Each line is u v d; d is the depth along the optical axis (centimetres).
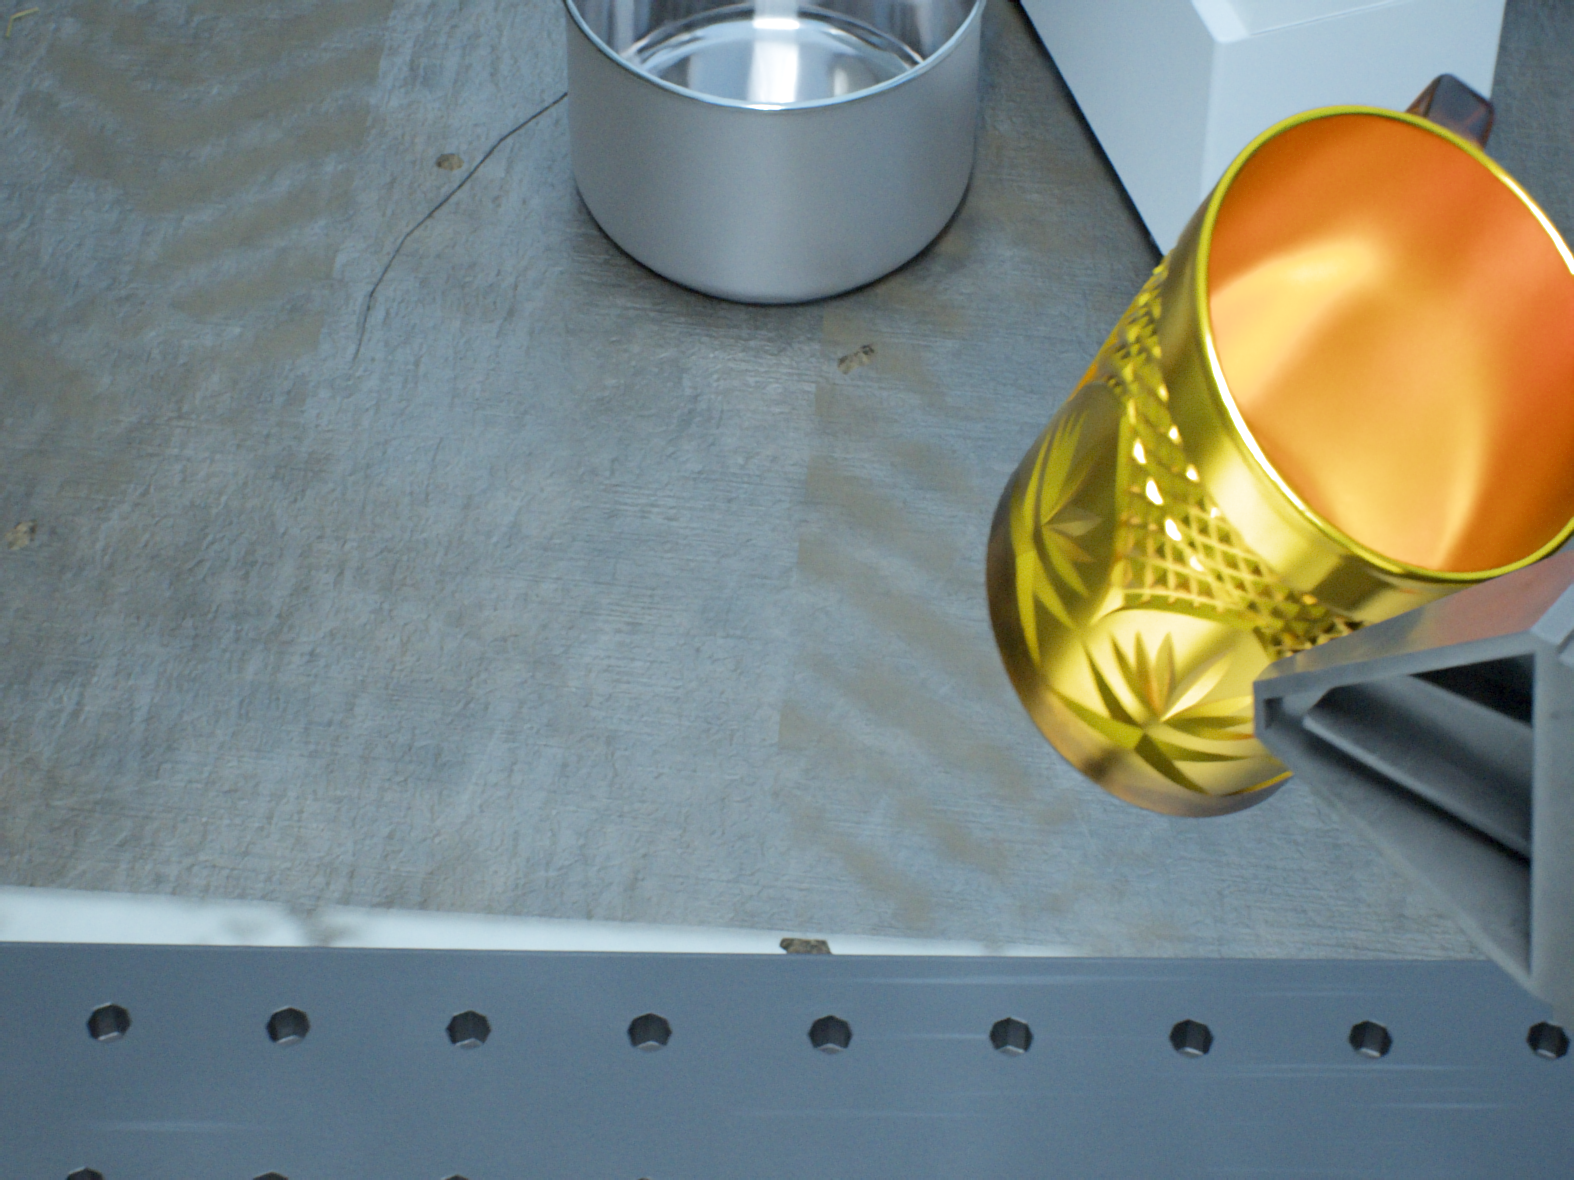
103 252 256.6
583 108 250.9
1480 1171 98.5
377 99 268.1
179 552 237.3
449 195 261.0
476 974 102.4
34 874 219.4
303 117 266.7
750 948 216.5
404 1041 100.9
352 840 221.6
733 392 248.1
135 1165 97.9
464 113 267.2
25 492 240.8
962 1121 99.4
